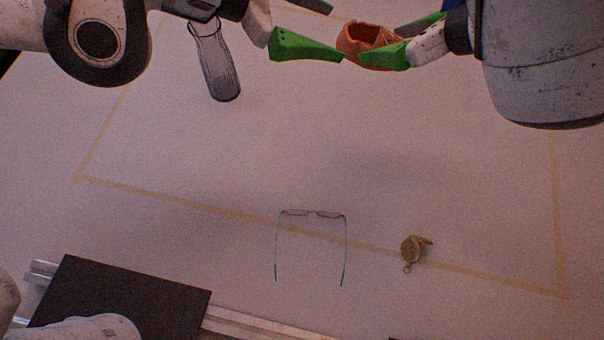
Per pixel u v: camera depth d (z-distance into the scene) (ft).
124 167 2.436
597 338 2.027
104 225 2.262
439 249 2.228
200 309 1.920
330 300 2.091
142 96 2.688
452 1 1.145
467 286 2.136
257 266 2.168
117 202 2.328
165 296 1.945
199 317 1.903
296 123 2.607
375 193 2.382
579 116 0.692
